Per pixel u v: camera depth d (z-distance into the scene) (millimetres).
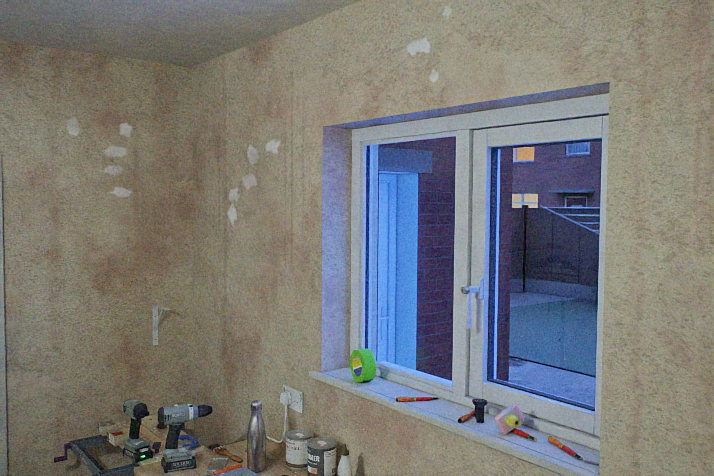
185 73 3404
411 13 2081
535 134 1901
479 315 2090
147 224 3316
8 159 2913
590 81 1584
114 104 3188
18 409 2984
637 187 1496
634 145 1499
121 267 3245
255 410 2401
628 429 1529
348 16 2343
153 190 3327
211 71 3241
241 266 3041
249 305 2989
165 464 2399
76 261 3112
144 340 3333
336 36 2404
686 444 1422
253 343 2967
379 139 2451
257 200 2905
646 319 1487
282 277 2751
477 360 2102
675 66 1420
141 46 2980
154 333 3360
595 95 1729
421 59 2050
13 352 2961
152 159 3317
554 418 1874
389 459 2224
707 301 1380
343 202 2567
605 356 1571
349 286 2604
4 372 2926
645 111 1477
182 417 2423
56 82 3022
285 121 2701
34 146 2976
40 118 2987
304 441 2440
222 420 3242
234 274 3099
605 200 1730
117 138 3204
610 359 1561
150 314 3346
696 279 1396
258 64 2867
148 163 3305
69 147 3069
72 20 2561
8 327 2944
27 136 2957
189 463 2435
